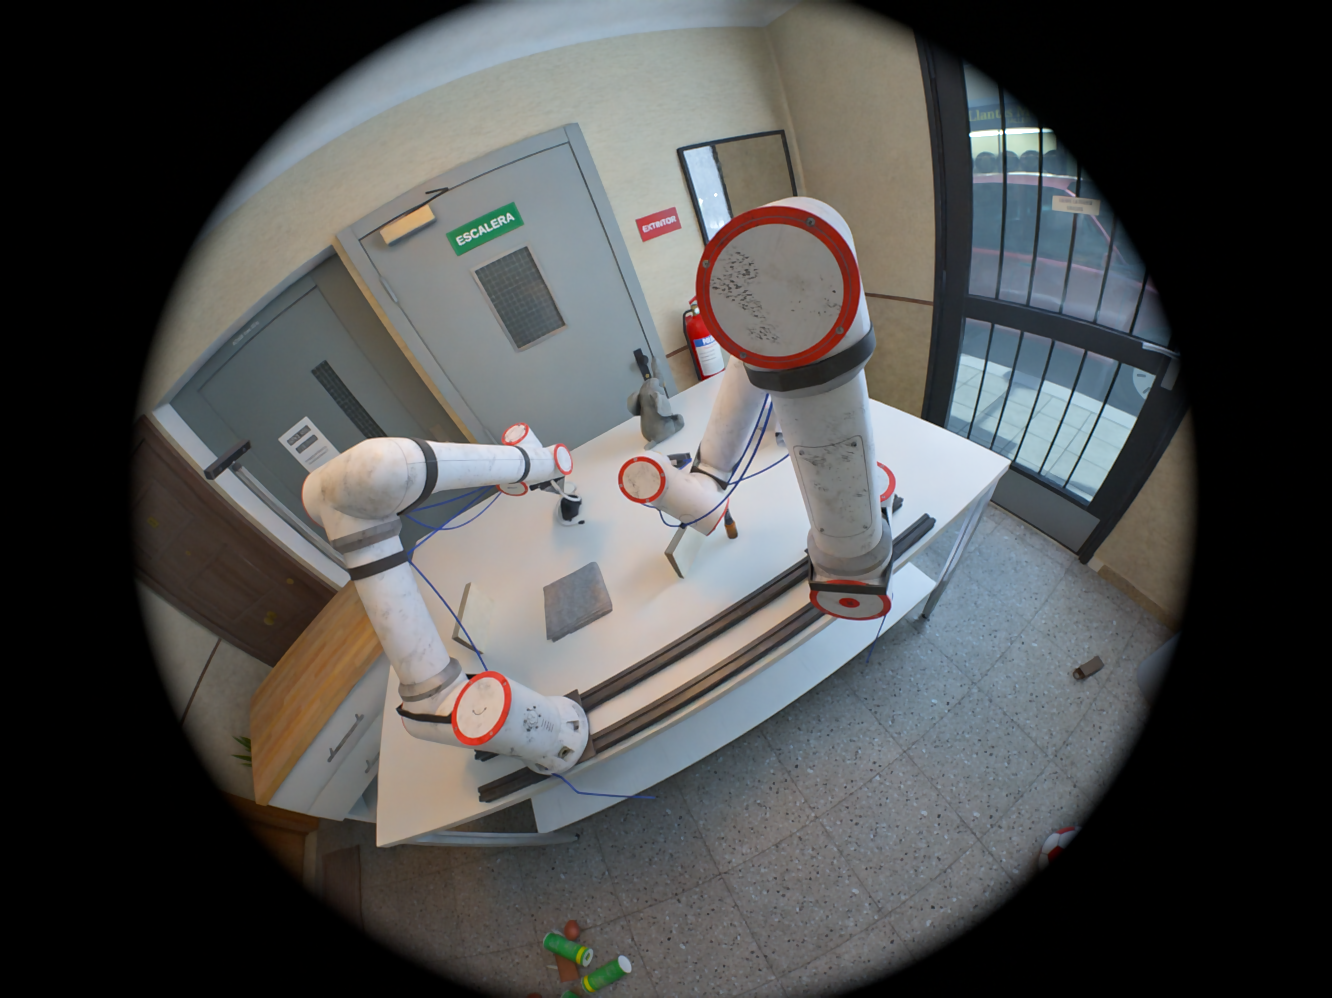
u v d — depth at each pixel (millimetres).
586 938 781
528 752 465
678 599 765
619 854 1002
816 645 1180
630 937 766
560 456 778
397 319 1124
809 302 208
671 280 1524
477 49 676
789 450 347
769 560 760
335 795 787
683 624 715
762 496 911
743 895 805
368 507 397
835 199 1375
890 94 813
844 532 374
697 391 1502
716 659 636
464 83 769
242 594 1298
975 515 835
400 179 882
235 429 1077
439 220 1010
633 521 1009
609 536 995
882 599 412
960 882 600
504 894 936
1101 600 954
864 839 819
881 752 1001
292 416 1198
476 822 1189
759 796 1038
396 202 903
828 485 334
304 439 1270
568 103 949
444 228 1033
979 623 1164
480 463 529
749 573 753
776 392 278
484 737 406
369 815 906
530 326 1381
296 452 1276
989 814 705
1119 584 927
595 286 1389
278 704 853
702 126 1163
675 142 1173
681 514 560
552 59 822
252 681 1404
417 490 426
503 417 1529
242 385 1019
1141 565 815
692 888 861
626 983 640
